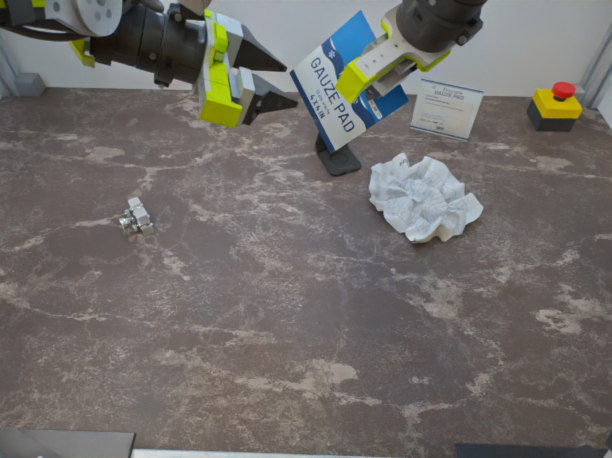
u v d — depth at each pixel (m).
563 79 0.932
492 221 0.731
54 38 0.356
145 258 0.679
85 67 0.945
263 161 0.825
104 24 0.349
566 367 0.569
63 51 0.919
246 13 0.849
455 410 0.534
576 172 0.808
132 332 0.599
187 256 0.682
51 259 0.678
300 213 0.741
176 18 0.404
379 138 0.871
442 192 0.755
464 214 0.696
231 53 0.488
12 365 0.569
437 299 0.634
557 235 0.712
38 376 0.559
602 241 0.704
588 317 0.616
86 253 0.685
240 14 0.850
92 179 0.793
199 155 0.836
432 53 0.395
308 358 0.576
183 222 0.727
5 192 0.771
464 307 0.626
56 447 0.463
